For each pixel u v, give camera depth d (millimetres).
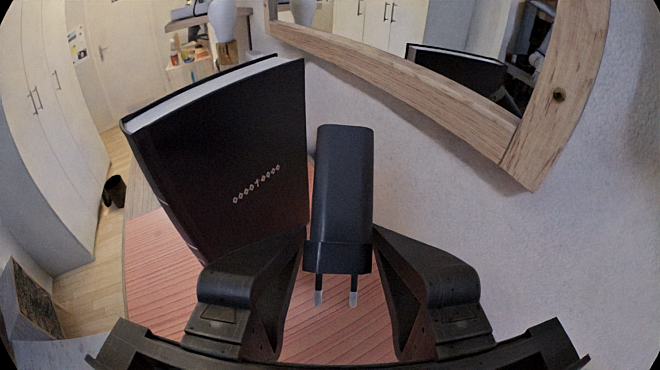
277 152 212
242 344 56
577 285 107
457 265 74
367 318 239
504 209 160
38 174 647
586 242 100
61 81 915
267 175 214
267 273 81
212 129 144
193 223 161
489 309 194
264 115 179
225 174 170
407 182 257
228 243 204
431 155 214
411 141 231
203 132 139
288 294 107
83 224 1063
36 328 308
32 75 517
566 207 112
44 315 452
